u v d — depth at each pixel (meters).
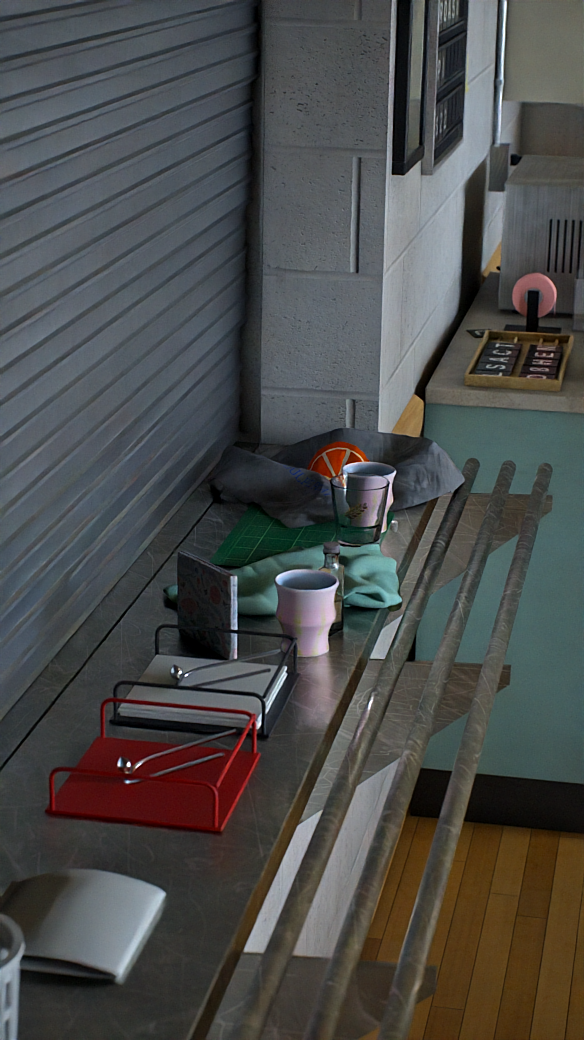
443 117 3.655
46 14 2.090
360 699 2.495
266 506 2.933
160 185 2.653
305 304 3.216
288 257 3.197
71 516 2.420
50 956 1.690
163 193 2.672
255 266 3.273
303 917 1.806
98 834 1.939
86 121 2.275
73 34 2.203
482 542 2.820
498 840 3.879
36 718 2.206
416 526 2.886
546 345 3.966
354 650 2.415
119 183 2.458
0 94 1.983
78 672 2.346
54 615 2.381
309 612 2.368
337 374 3.241
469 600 2.601
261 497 2.989
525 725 3.863
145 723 2.188
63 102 2.186
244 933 1.801
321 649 2.397
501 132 5.052
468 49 4.149
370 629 2.485
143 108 2.511
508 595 2.612
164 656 2.345
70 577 2.418
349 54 3.078
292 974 1.788
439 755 3.919
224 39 2.897
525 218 4.233
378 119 3.100
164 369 2.763
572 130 5.640
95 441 2.469
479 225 4.672
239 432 3.340
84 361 2.396
